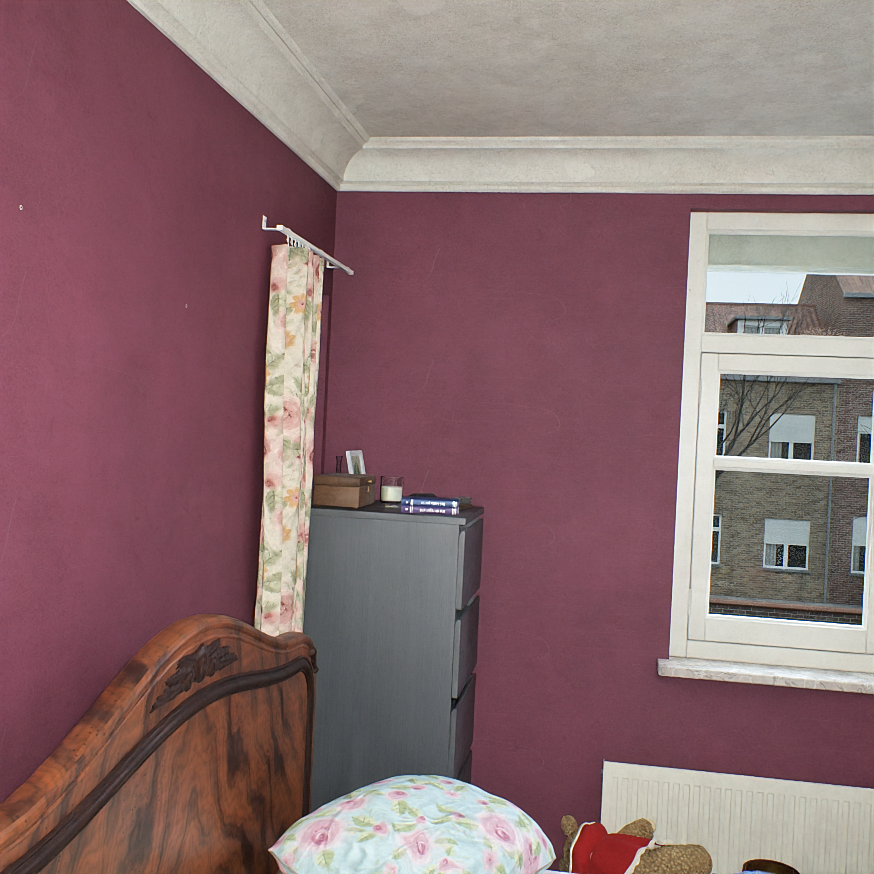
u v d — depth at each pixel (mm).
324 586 3075
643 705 3374
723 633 3380
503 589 3456
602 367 3400
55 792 1445
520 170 3411
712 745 3335
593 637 3403
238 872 2244
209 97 2416
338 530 3068
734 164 3279
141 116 2077
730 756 3325
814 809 3205
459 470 3483
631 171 3348
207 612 2559
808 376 3354
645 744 3373
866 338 3321
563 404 3422
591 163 3357
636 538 3379
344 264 3556
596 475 3403
